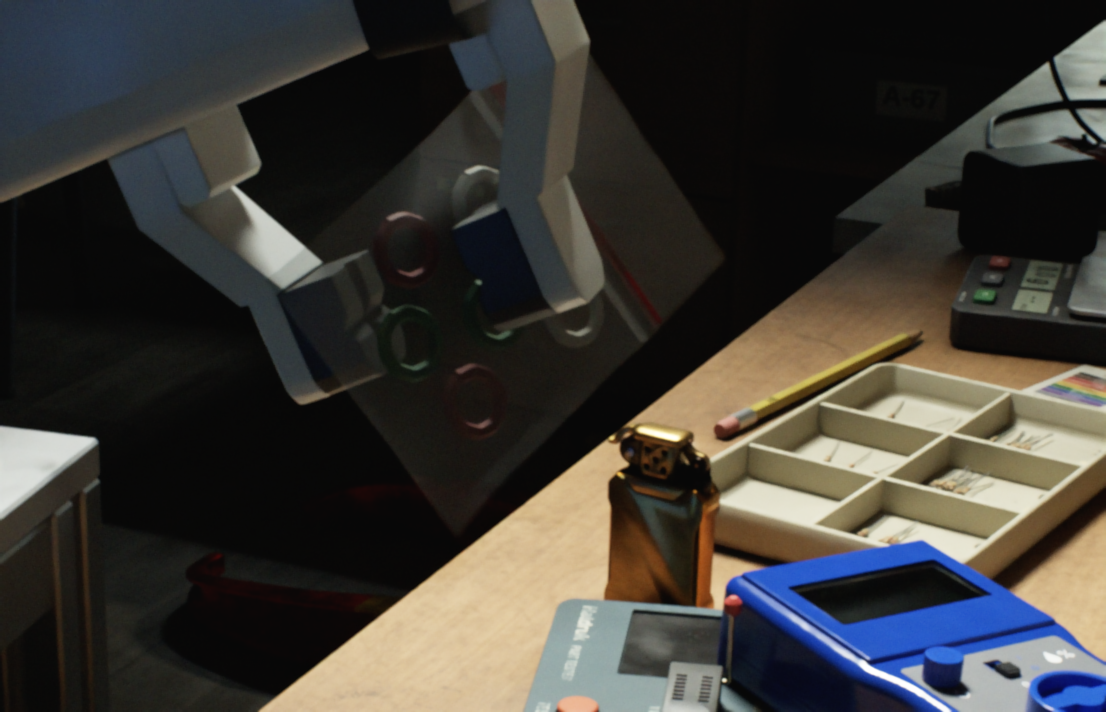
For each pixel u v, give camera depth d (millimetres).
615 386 3101
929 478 930
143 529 2790
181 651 2483
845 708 663
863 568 719
